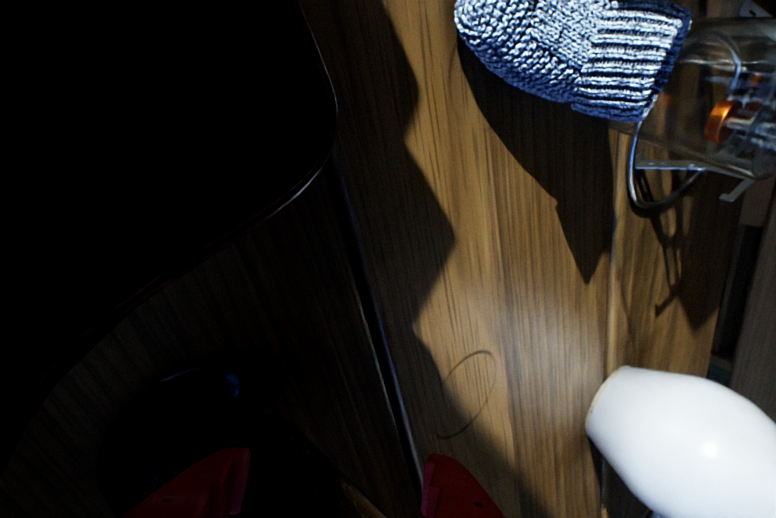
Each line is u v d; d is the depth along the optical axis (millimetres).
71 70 85
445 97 287
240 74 98
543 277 419
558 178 382
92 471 238
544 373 478
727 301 2519
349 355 312
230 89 97
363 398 334
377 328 324
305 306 278
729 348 2915
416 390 366
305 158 105
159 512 102
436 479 118
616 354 563
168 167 92
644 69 272
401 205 295
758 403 849
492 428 453
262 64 100
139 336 228
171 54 92
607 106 294
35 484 225
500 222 358
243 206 99
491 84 306
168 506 103
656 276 554
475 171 324
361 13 239
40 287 85
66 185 85
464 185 322
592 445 610
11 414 84
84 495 240
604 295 497
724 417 504
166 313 231
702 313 680
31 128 83
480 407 429
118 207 89
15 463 217
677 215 530
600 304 498
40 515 231
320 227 266
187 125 94
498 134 325
